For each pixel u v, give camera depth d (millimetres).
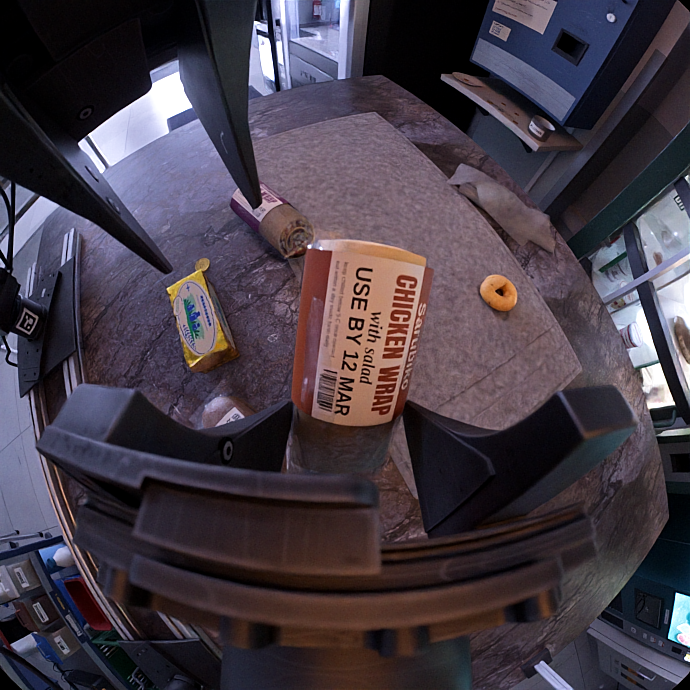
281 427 127
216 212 386
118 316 331
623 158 620
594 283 543
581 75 309
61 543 612
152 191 402
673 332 319
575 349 351
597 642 516
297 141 437
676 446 377
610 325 370
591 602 220
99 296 339
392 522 280
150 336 326
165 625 204
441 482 88
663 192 481
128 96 59
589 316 371
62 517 210
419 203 401
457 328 345
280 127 457
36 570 288
